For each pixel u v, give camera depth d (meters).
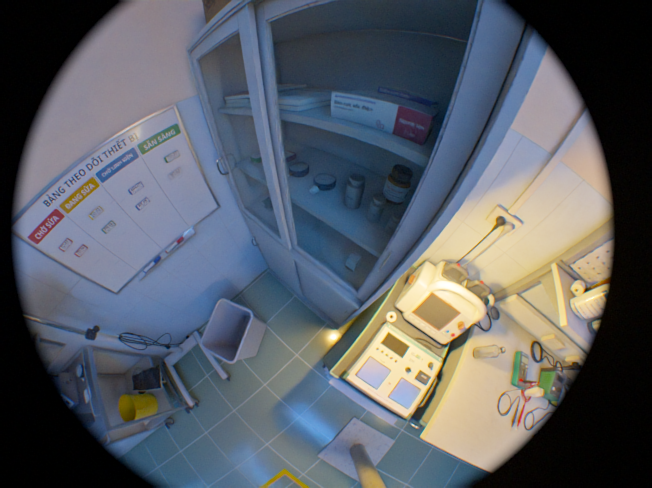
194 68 0.373
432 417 0.338
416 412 0.433
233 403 0.906
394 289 0.752
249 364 1.147
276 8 0.142
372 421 0.814
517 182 0.301
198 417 0.764
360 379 0.464
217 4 0.189
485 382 0.351
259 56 0.241
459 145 0.152
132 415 0.419
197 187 0.741
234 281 1.431
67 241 0.275
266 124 0.366
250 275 1.586
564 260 0.211
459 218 0.545
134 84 0.279
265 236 0.986
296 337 1.320
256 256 1.506
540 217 0.273
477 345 0.466
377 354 0.514
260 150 0.444
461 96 0.114
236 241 1.209
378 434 0.724
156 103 0.386
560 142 0.144
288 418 0.862
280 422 0.835
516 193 0.318
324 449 0.675
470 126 0.128
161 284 0.809
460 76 0.101
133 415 0.425
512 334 0.442
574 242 0.185
